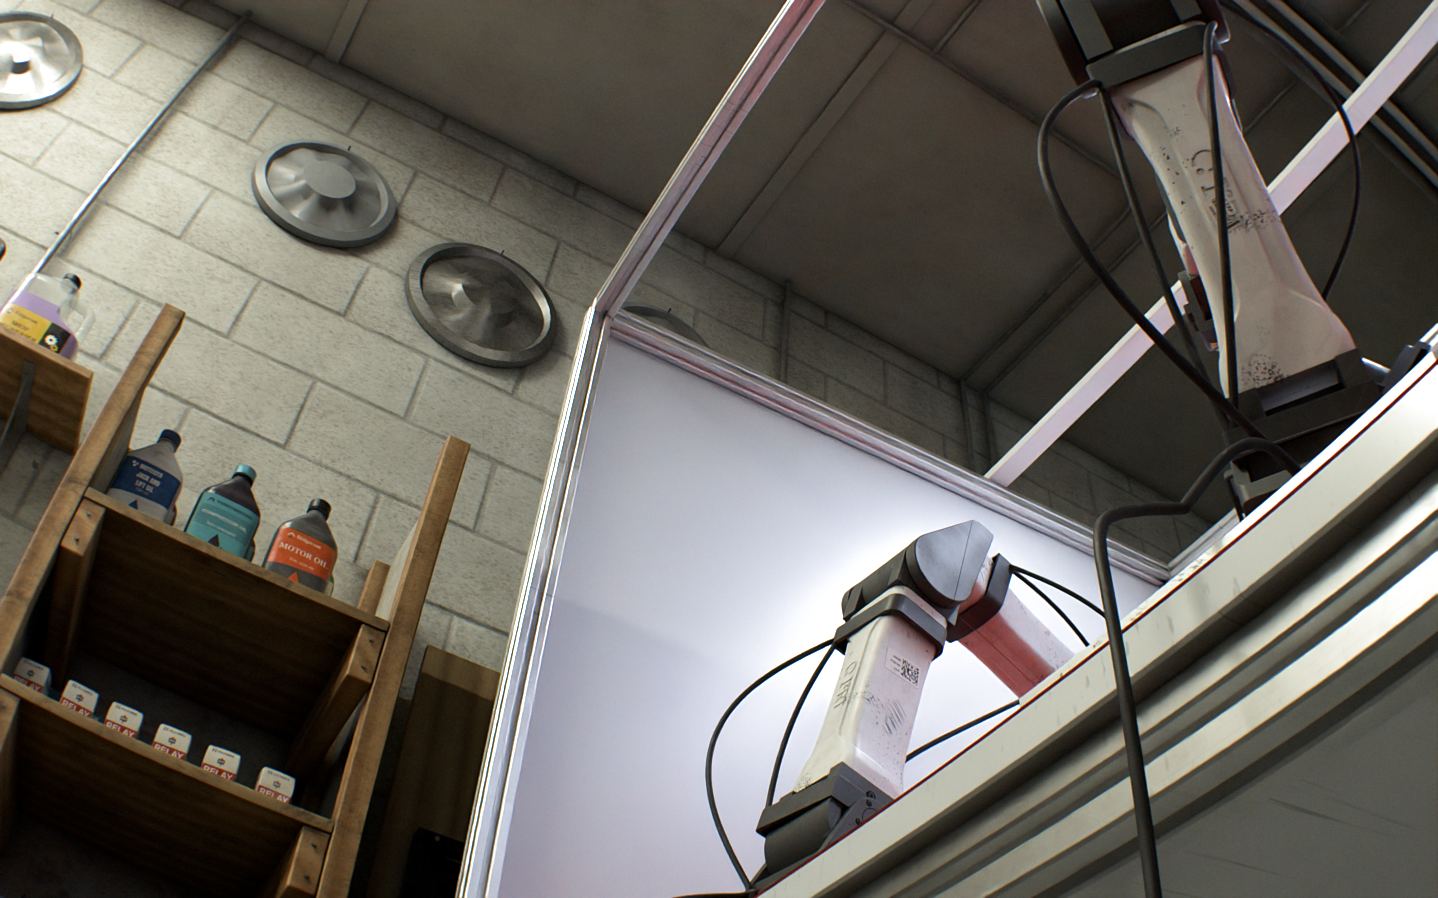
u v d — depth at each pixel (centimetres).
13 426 188.9
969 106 308.0
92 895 149.1
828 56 300.3
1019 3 286.3
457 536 233.0
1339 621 32.9
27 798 145.3
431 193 292.6
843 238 339.5
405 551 203.2
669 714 129.9
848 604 98.3
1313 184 313.9
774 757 133.4
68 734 129.1
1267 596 34.7
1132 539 374.5
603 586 136.7
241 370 227.3
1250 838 45.6
